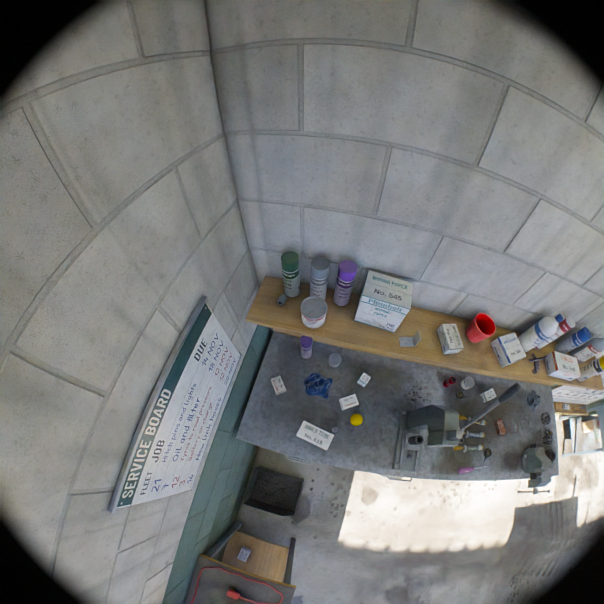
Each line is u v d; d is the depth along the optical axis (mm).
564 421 1672
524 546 1006
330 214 677
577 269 490
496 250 588
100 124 207
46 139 143
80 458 266
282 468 1697
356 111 411
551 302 645
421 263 733
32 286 185
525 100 249
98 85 169
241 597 618
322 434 962
